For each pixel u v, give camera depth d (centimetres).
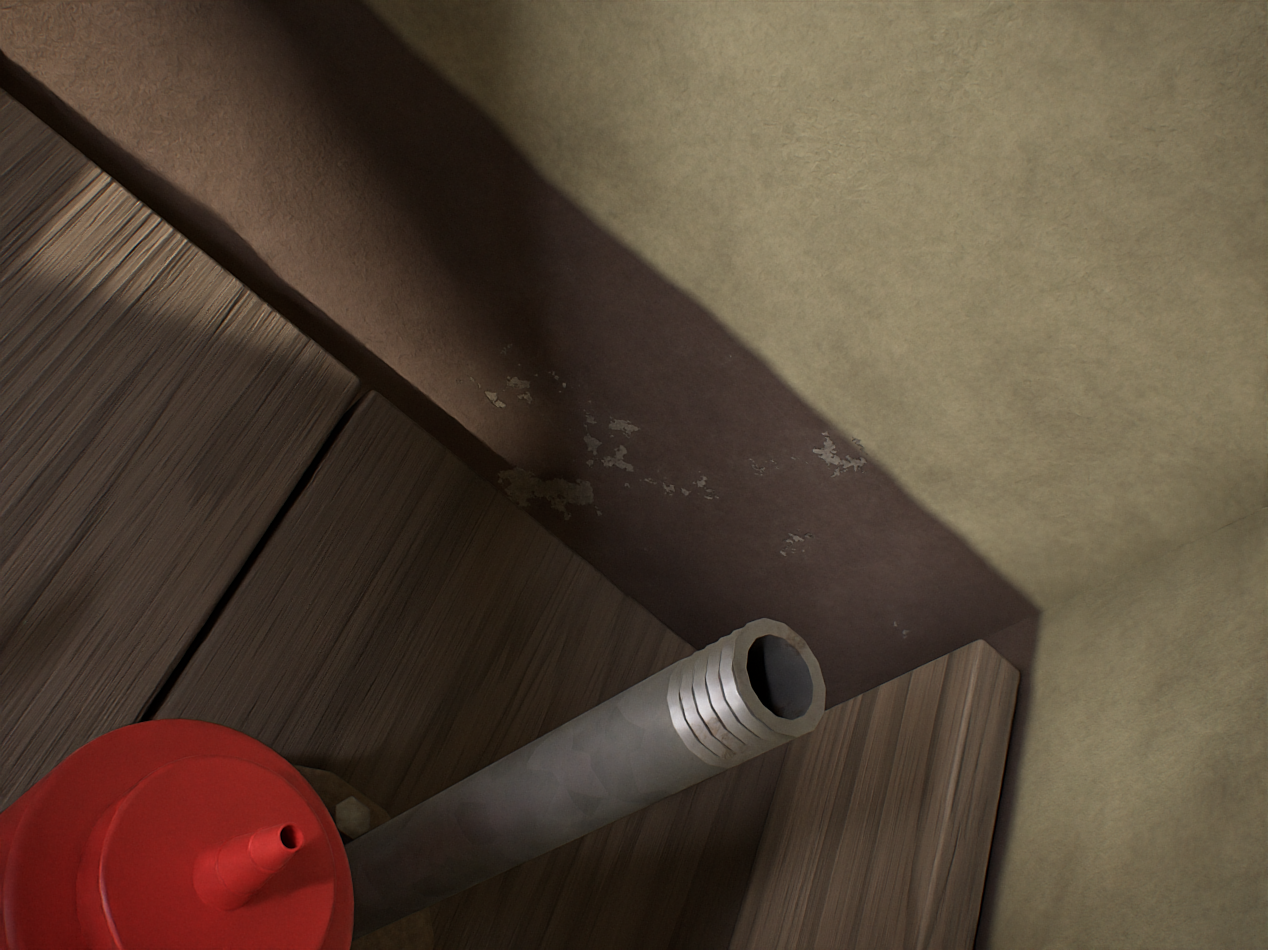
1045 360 44.9
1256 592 43.8
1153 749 43.0
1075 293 43.1
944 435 48.0
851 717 52.3
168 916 21.5
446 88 45.1
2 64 49.9
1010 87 39.5
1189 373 43.7
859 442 49.3
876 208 43.2
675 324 48.4
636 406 51.4
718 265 46.3
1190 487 46.4
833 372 47.7
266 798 23.2
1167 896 39.0
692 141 43.7
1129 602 48.3
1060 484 47.9
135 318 45.7
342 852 24.8
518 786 30.4
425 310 51.4
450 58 44.3
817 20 40.0
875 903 44.4
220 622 43.2
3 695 38.6
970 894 43.6
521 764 30.5
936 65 39.8
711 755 27.0
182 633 42.3
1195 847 39.3
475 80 44.6
